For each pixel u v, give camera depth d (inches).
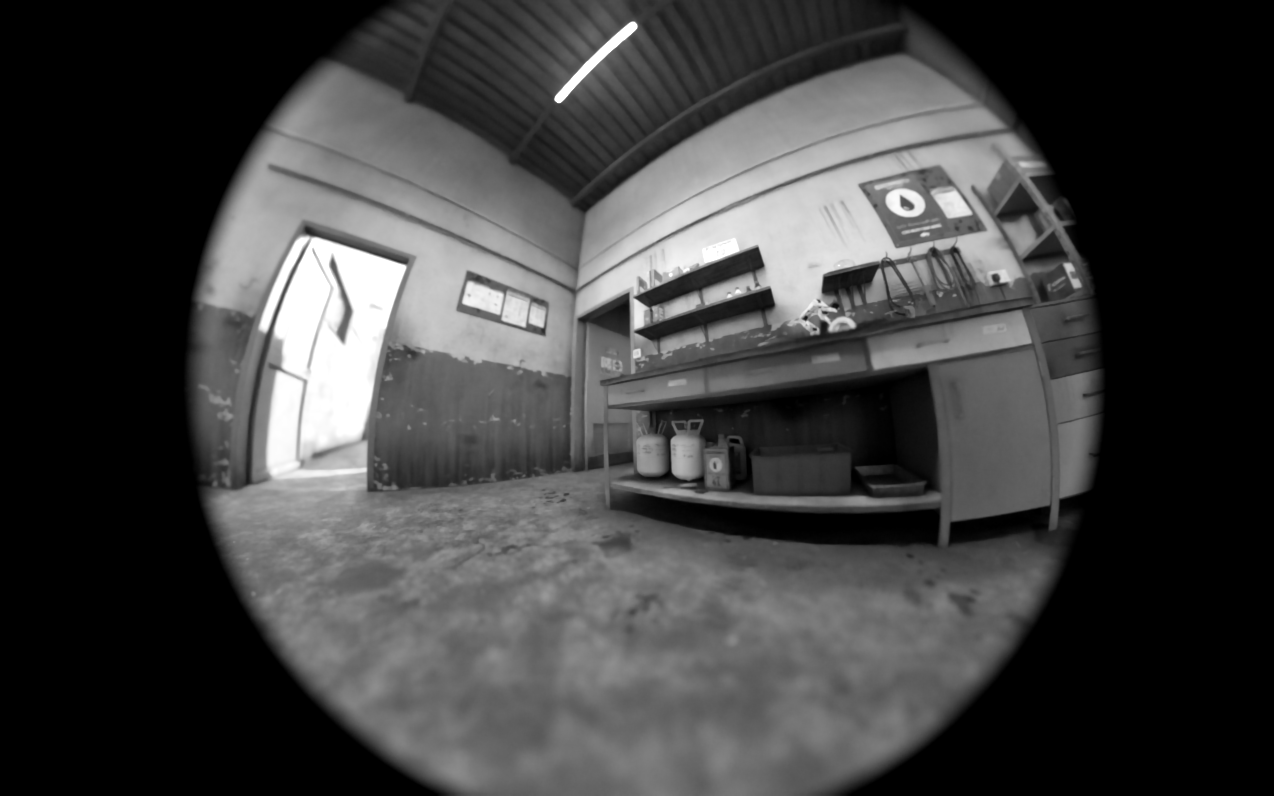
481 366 78.37
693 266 68.56
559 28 36.05
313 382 55.15
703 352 70.92
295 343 35.92
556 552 32.42
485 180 79.98
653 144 94.69
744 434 59.59
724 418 63.86
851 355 28.54
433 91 44.45
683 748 5.48
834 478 31.63
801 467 35.27
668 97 69.01
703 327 72.03
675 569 28.06
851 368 28.39
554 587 23.34
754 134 65.57
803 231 54.12
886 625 10.17
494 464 76.68
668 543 36.20
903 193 34.78
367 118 31.09
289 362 33.23
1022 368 11.14
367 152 36.29
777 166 59.51
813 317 51.65
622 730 6.88
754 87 60.07
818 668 9.17
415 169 53.30
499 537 35.04
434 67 34.93
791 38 34.81
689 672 11.67
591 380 118.38
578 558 31.11
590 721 7.40
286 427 33.11
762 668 10.81
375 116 33.29
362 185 38.55
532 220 102.78
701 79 60.17
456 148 65.88
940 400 19.52
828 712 5.43
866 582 16.61
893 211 37.31
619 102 71.53
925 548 17.05
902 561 17.09
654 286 74.06
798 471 35.47
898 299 38.14
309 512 20.57
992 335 14.49
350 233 38.95
